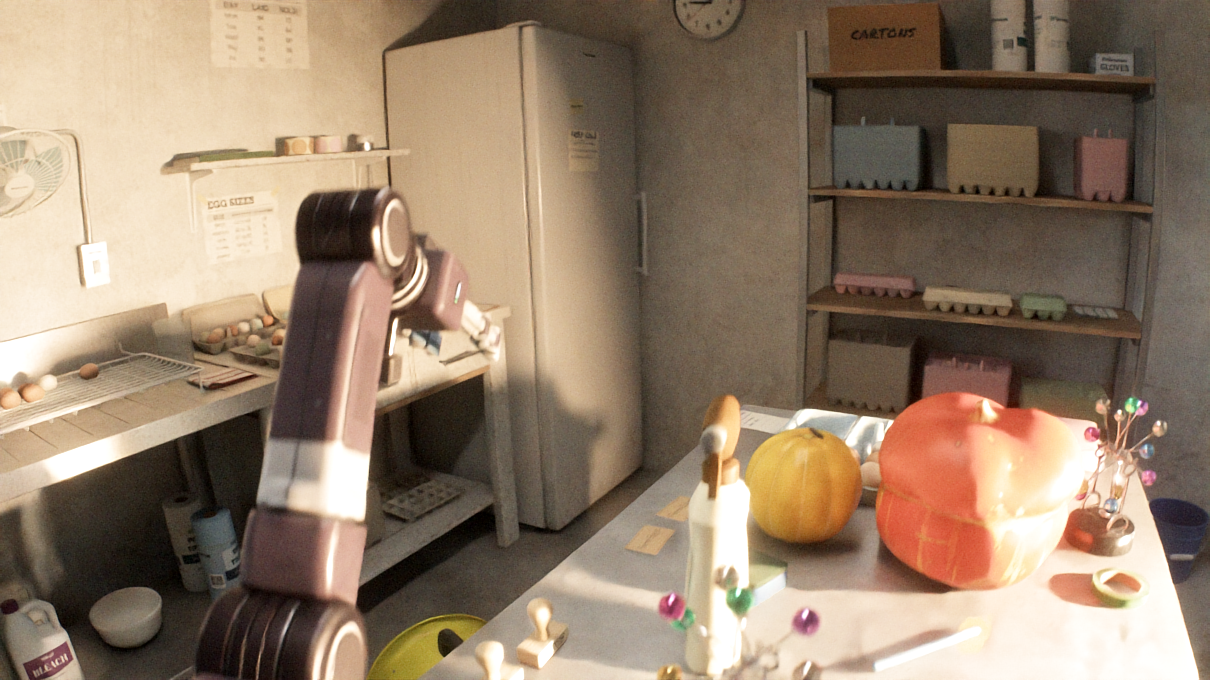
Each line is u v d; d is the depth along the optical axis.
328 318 0.483
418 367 2.216
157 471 2.022
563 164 2.528
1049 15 1.902
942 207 2.472
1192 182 1.992
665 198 3.018
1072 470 0.700
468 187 2.571
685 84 2.857
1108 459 1.079
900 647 0.694
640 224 3.103
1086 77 1.800
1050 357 2.380
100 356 1.821
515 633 0.761
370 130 2.669
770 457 0.891
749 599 0.474
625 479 3.254
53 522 1.717
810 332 2.835
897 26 2.091
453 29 2.989
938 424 0.787
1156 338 2.164
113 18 1.727
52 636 1.372
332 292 0.489
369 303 0.501
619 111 2.829
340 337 0.478
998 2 1.996
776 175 2.761
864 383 2.460
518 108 2.393
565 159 2.536
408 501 2.570
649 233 3.091
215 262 2.151
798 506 0.859
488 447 2.802
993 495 0.693
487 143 2.487
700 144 2.887
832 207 2.650
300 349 0.479
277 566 0.424
